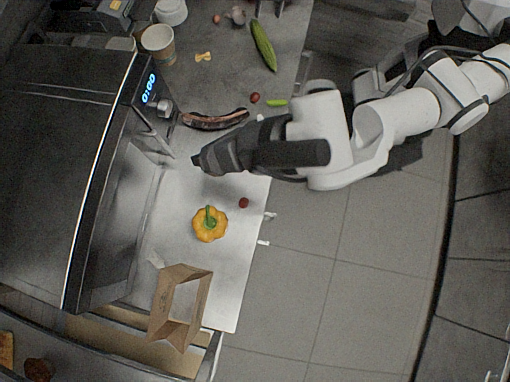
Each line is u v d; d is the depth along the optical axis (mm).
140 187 685
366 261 1686
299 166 360
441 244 1711
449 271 1513
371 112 401
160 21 839
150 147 664
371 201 1725
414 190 1742
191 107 820
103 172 503
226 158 477
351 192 1727
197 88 826
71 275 481
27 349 578
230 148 464
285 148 362
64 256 483
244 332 1623
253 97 804
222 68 836
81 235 490
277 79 837
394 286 1675
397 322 1652
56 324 1050
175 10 796
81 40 801
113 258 616
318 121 358
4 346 552
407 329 1648
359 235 1701
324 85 1584
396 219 1718
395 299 1666
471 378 1079
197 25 851
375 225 1710
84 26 627
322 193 1721
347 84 1803
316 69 1807
